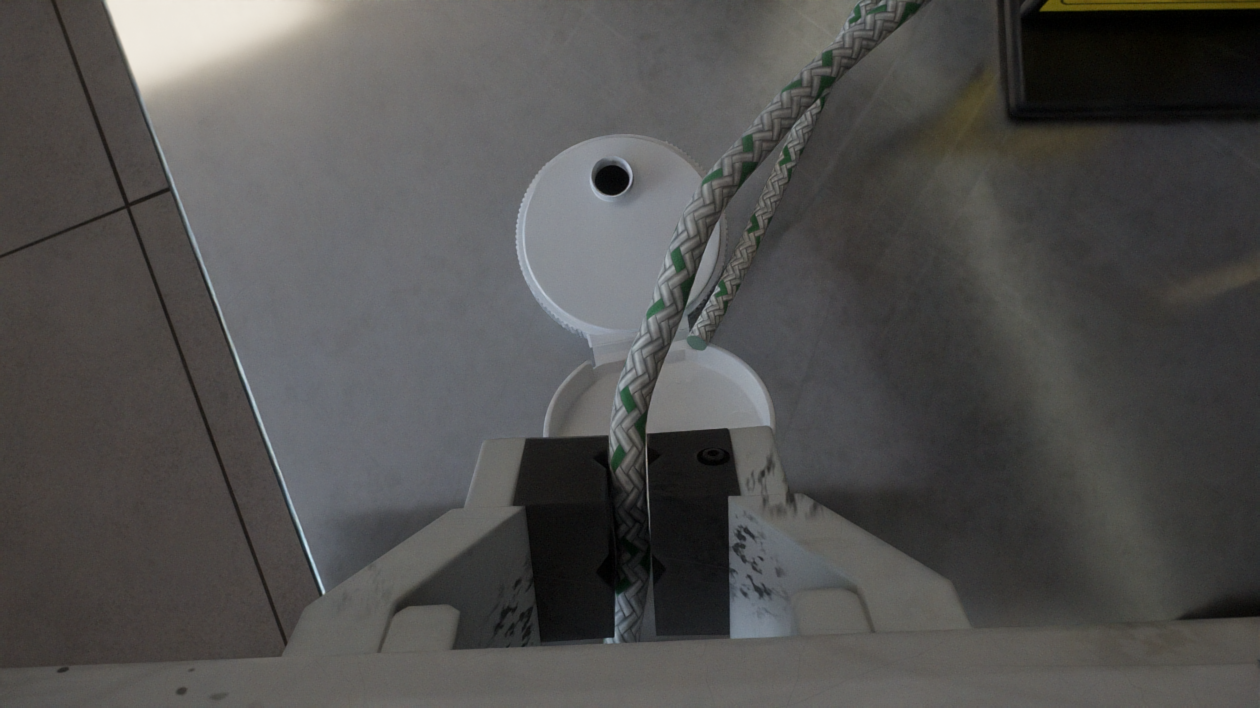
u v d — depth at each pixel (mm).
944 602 79
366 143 198
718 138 197
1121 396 191
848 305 194
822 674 61
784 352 193
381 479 191
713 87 199
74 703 63
